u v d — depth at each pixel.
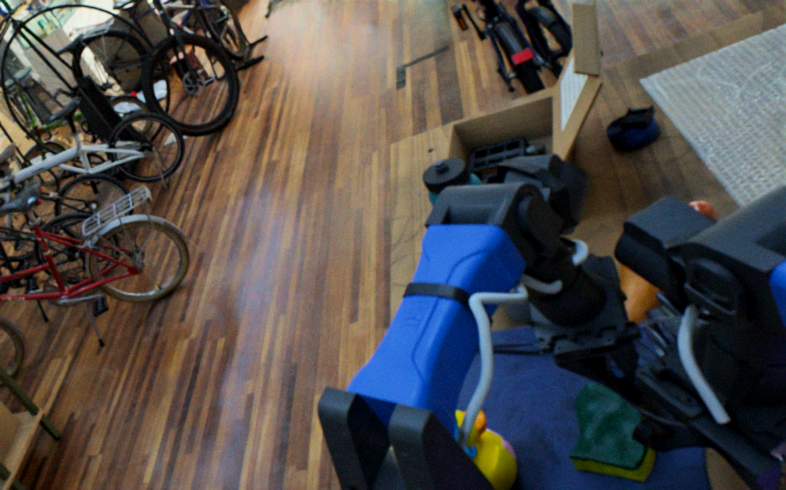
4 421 2.923
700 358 0.583
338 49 4.495
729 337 0.519
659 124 1.201
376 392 0.558
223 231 3.555
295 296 2.820
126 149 4.478
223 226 3.595
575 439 0.878
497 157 1.337
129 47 6.334
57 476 2.827
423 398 0.533
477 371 1.031
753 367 0.516
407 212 1.406
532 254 0.617
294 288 2.863
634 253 0.572
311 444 2.213
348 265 2.778
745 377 0.524
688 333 0.558
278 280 2.967
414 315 0.587
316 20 5.144
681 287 0.546
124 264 3.250
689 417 0.574
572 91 1.142
